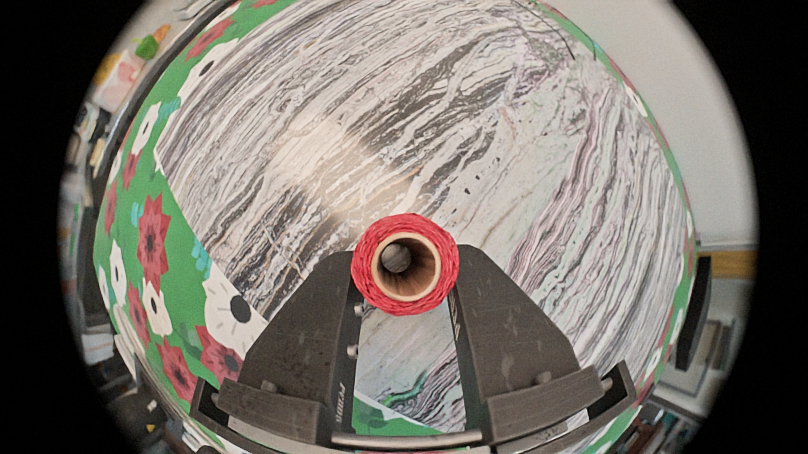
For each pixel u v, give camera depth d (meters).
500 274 0.090
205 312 0.146
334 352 0.064
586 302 0.175
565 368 0.051
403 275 0.138
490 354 0.061
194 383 0.134
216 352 0.144
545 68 0.189
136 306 0.126
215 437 0.125
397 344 0.159
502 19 0.192
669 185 0.213
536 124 0.180
